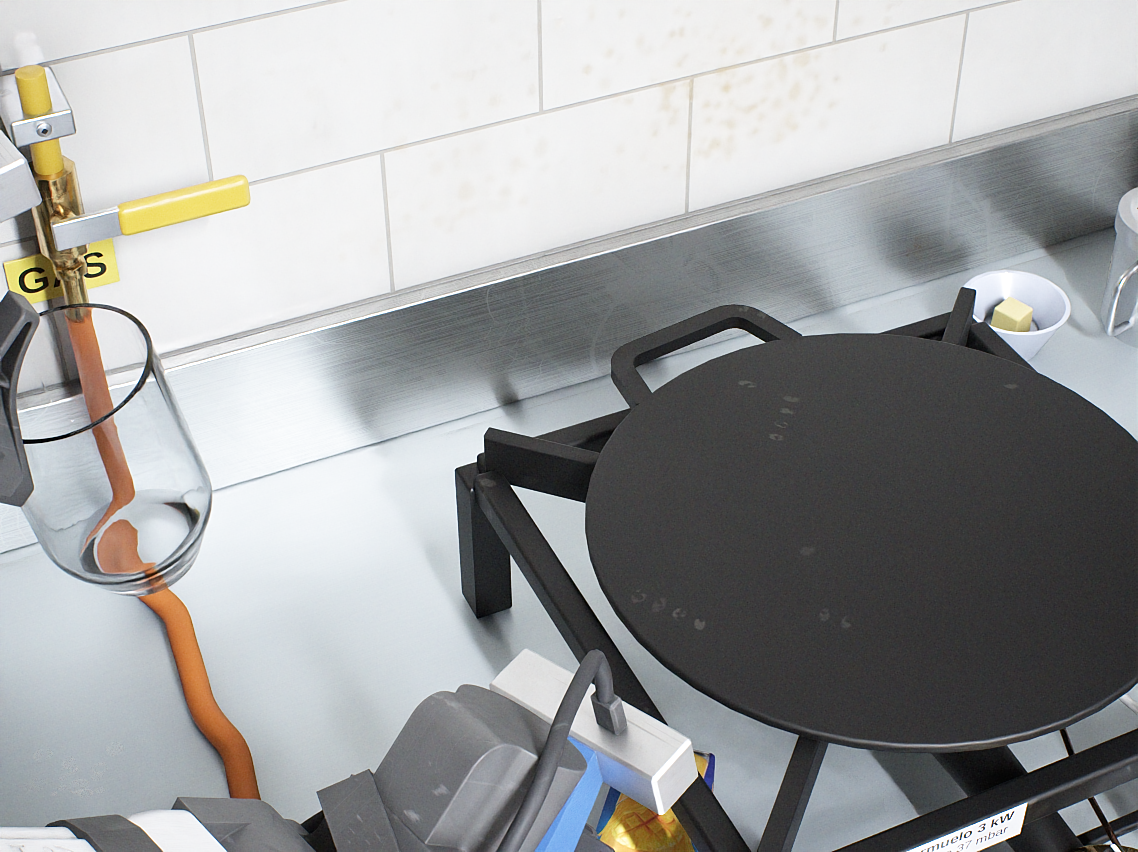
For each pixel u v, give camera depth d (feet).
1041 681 2.824
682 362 4.148
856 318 4.267
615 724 2.475
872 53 3.954
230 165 3.458
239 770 3.222
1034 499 3.131
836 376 3.382
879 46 3.951
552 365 4.026
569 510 3.787
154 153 3.377
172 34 3.255
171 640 3.470
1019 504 3.122
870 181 4.103
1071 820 3.189
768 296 4.178
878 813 3.204
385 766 2.263
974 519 3.095
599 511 3.116
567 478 3.290
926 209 4.227
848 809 3.211
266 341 3.676
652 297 4.032
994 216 4.336
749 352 3.436
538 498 3.815
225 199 3.223
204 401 3.690
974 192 4.261
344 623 3.552
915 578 2.992
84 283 3.306
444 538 3.727
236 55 3.331
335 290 3.728
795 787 2.708
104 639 3.523
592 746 2.490
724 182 3.992
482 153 3.683
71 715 3.381
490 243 3.823
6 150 2.661
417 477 3.865
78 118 3.273
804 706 2.790
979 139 4.238
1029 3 4.058
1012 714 2.775
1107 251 4.463
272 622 3.555
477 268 3.847
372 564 3.673
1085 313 4.277
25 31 3.137
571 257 3.884
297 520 3.769
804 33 3.845
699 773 2.825
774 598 2.960
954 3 3.968
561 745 2.253
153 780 3.267
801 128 3.994
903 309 4.291
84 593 3.616
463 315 3.840
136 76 3.273
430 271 3.800
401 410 3.920
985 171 4.236
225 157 3.444
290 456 3.866
